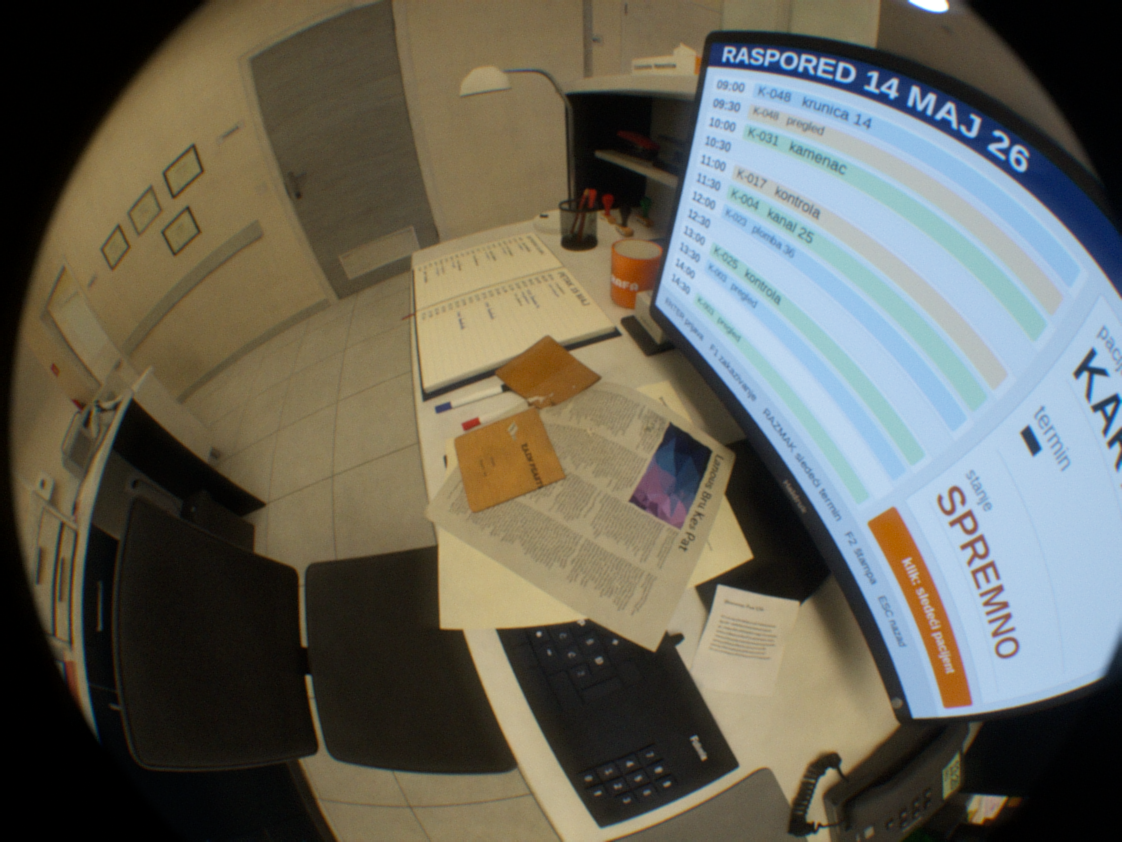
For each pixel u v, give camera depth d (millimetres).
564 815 156
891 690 125
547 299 504
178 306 1024
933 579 108
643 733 198
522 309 491
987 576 71
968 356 79
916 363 110
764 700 213
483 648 253
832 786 132
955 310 79
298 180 1105
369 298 1902
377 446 1234
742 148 155
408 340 1602
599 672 232
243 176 819
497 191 1854
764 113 123
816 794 132
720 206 200
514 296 512
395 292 1907
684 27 1001
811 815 115
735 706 214
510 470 331
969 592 81
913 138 55
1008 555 59
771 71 96
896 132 61
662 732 197
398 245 1867
